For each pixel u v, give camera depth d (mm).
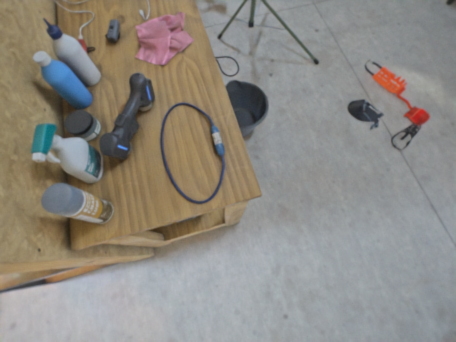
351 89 1855
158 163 745
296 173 1626
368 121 1752
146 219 686
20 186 556
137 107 735
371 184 1595
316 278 1404
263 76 1904
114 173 735
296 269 1422
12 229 504
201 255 1453
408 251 1451
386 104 1806
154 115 804
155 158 750
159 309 1356
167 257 1450
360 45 2005
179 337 1310
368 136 1716
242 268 1426
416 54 1967
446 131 1725
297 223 1513
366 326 1320
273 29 2074
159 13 966
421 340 1296
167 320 1338
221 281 1403
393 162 1647
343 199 1562
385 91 1846
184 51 897
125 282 1405
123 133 696
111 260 1000
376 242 1470
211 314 1346
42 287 1400
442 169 1627
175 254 1456
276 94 1845
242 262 1437
